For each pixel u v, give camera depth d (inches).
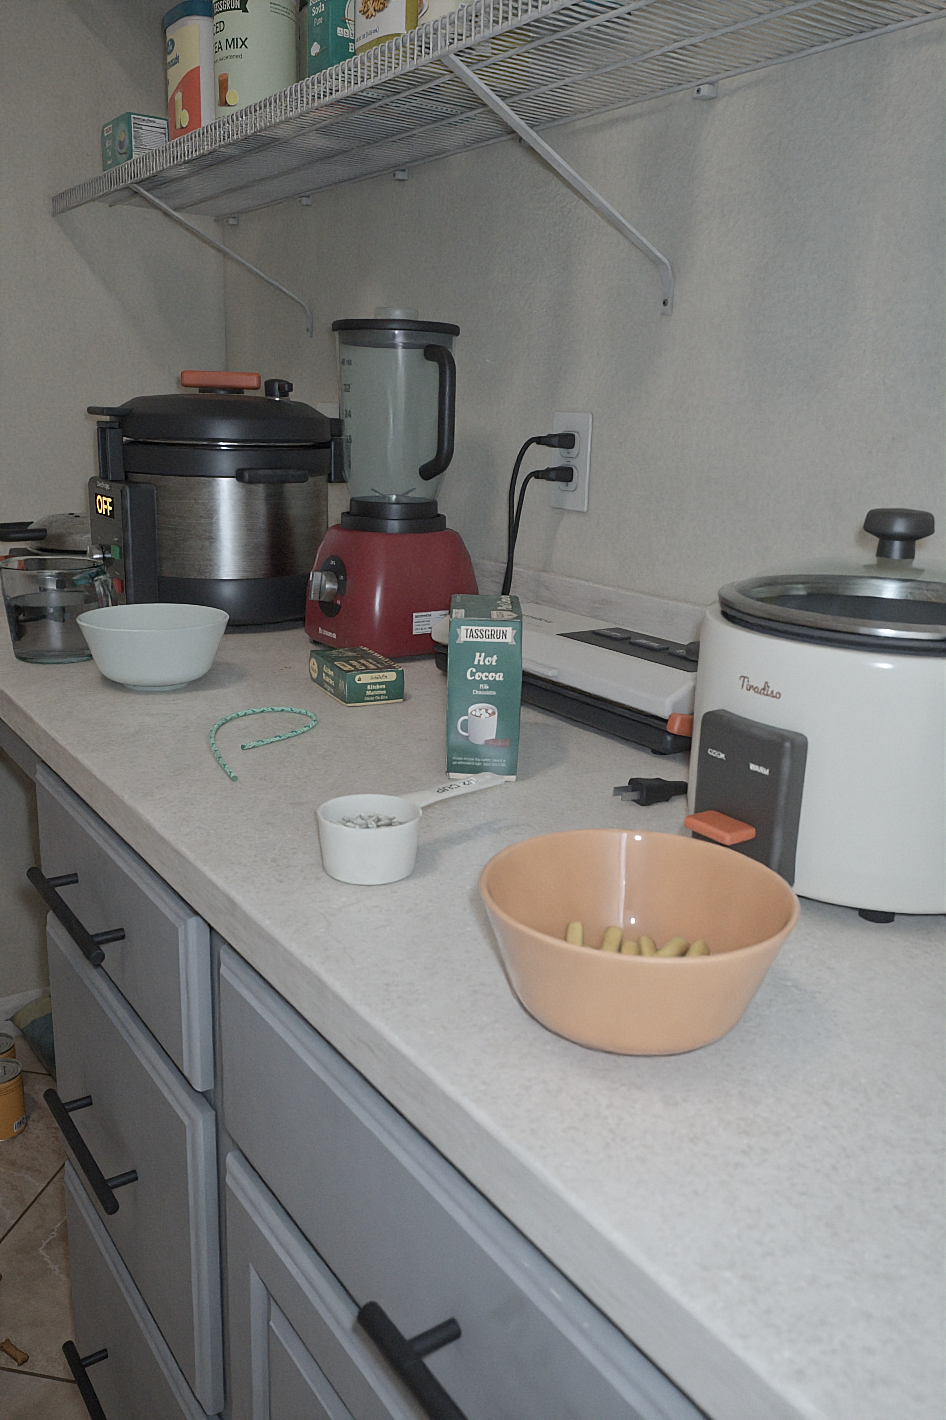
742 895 23.15
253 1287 30.12
